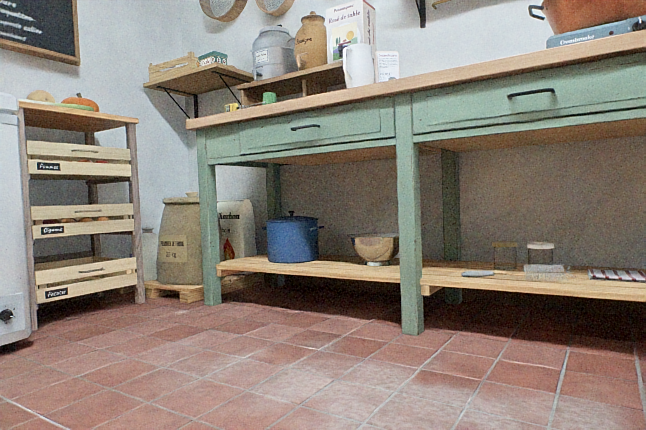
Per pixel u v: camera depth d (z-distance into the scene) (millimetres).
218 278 2044
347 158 1969
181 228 2188
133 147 2100
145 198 2616
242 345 1448
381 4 2078
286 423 930
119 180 2133
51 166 1787
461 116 1350
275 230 1978
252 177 2583
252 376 1188
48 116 1877
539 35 1721
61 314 1976
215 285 2028
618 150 1601
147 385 1155
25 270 1483
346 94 1537
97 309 2043
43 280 1758
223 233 2482
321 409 986
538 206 1756
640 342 1336
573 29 1323
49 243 2164
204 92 2750
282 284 2444
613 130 1365
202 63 2343
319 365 1248
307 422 931
